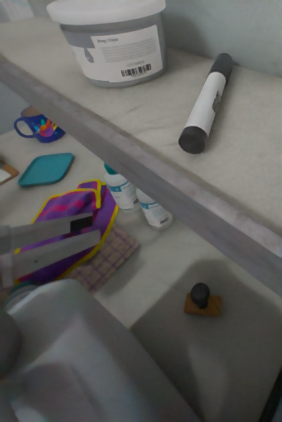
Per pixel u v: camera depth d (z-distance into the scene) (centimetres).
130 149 14.2
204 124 15.8
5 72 24.8
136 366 19.3
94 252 47.0
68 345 18.8
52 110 20.4
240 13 23.3
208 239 13.0
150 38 22.1
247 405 32.0
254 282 43.6
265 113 19.2
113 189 49.9
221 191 13.3
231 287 43.0
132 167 14.7
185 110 19.8
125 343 21.2
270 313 39.8
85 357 18.3
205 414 31.5
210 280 44.0
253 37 23.8
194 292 36.0
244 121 18.4
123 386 17.2
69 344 18.8
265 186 13.5
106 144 15.6
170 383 31.0
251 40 24.1
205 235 13.0
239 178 14.0
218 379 33.9
